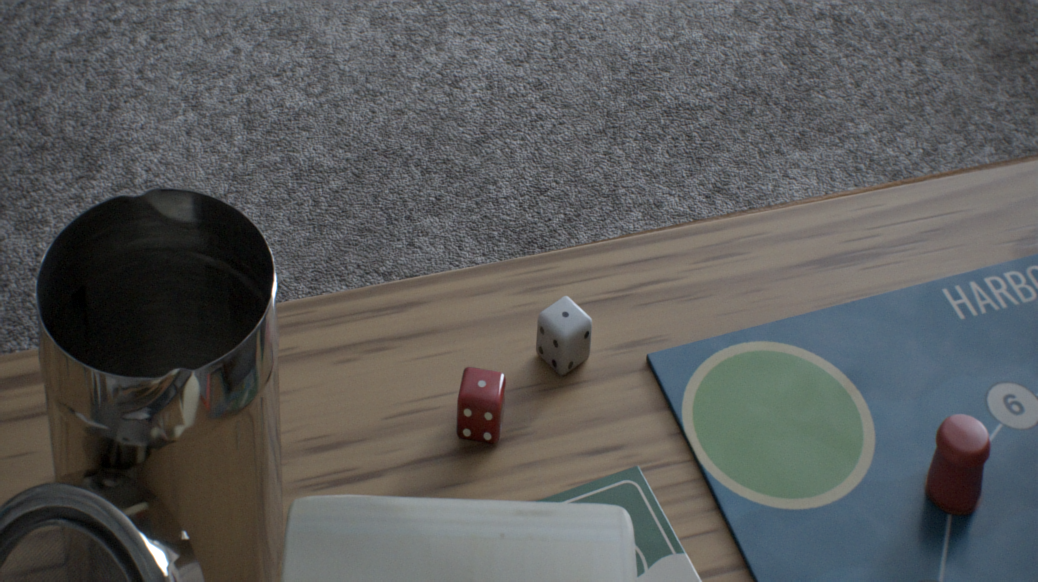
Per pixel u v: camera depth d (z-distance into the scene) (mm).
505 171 1503
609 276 723
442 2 1654
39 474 638
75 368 536
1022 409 684
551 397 677
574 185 1496
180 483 553
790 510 644
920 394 686
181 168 1481
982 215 761
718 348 696
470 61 1598
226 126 1519
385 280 1408
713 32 1648
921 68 1631
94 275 592
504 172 1502
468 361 687
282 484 642
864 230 751
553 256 729
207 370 537
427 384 678
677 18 1659
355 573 329
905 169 1535
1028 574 631
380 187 1480
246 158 1494
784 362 693
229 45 1593
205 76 1562
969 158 1550
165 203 589
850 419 675
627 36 1636
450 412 669
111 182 1464
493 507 341
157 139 1503
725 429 668
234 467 562
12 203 1441
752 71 1613
